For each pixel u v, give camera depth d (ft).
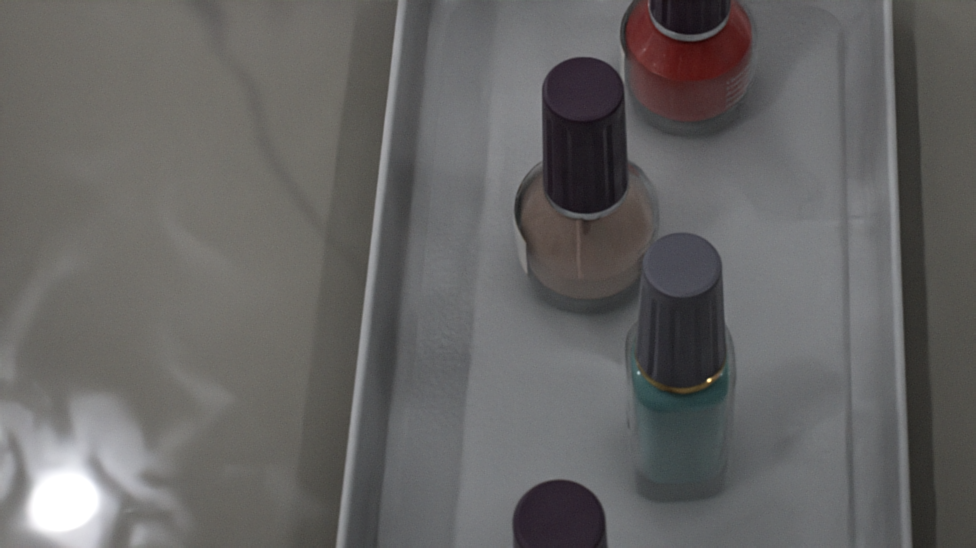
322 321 2.186
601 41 2.344
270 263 2.222
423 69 2.317
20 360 2.169
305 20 2.381
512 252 2.209
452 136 2.283
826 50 2.334
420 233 2.220
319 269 2.217
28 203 2.263
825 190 2.243
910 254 2.218
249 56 2.357
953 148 2.284
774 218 2.226
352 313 2.190
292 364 2.162
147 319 2.190
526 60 2.333
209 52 2.360
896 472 2.021
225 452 2.113
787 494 2.068
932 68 2.337
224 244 2.234
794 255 2.203
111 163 2.287
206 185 2.272
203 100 2.327
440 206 2.239
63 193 2.269
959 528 2.063
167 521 2.077
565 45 2.342
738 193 2.242
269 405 2.139
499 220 2.229
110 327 2.186
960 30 2.362
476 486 2.076
